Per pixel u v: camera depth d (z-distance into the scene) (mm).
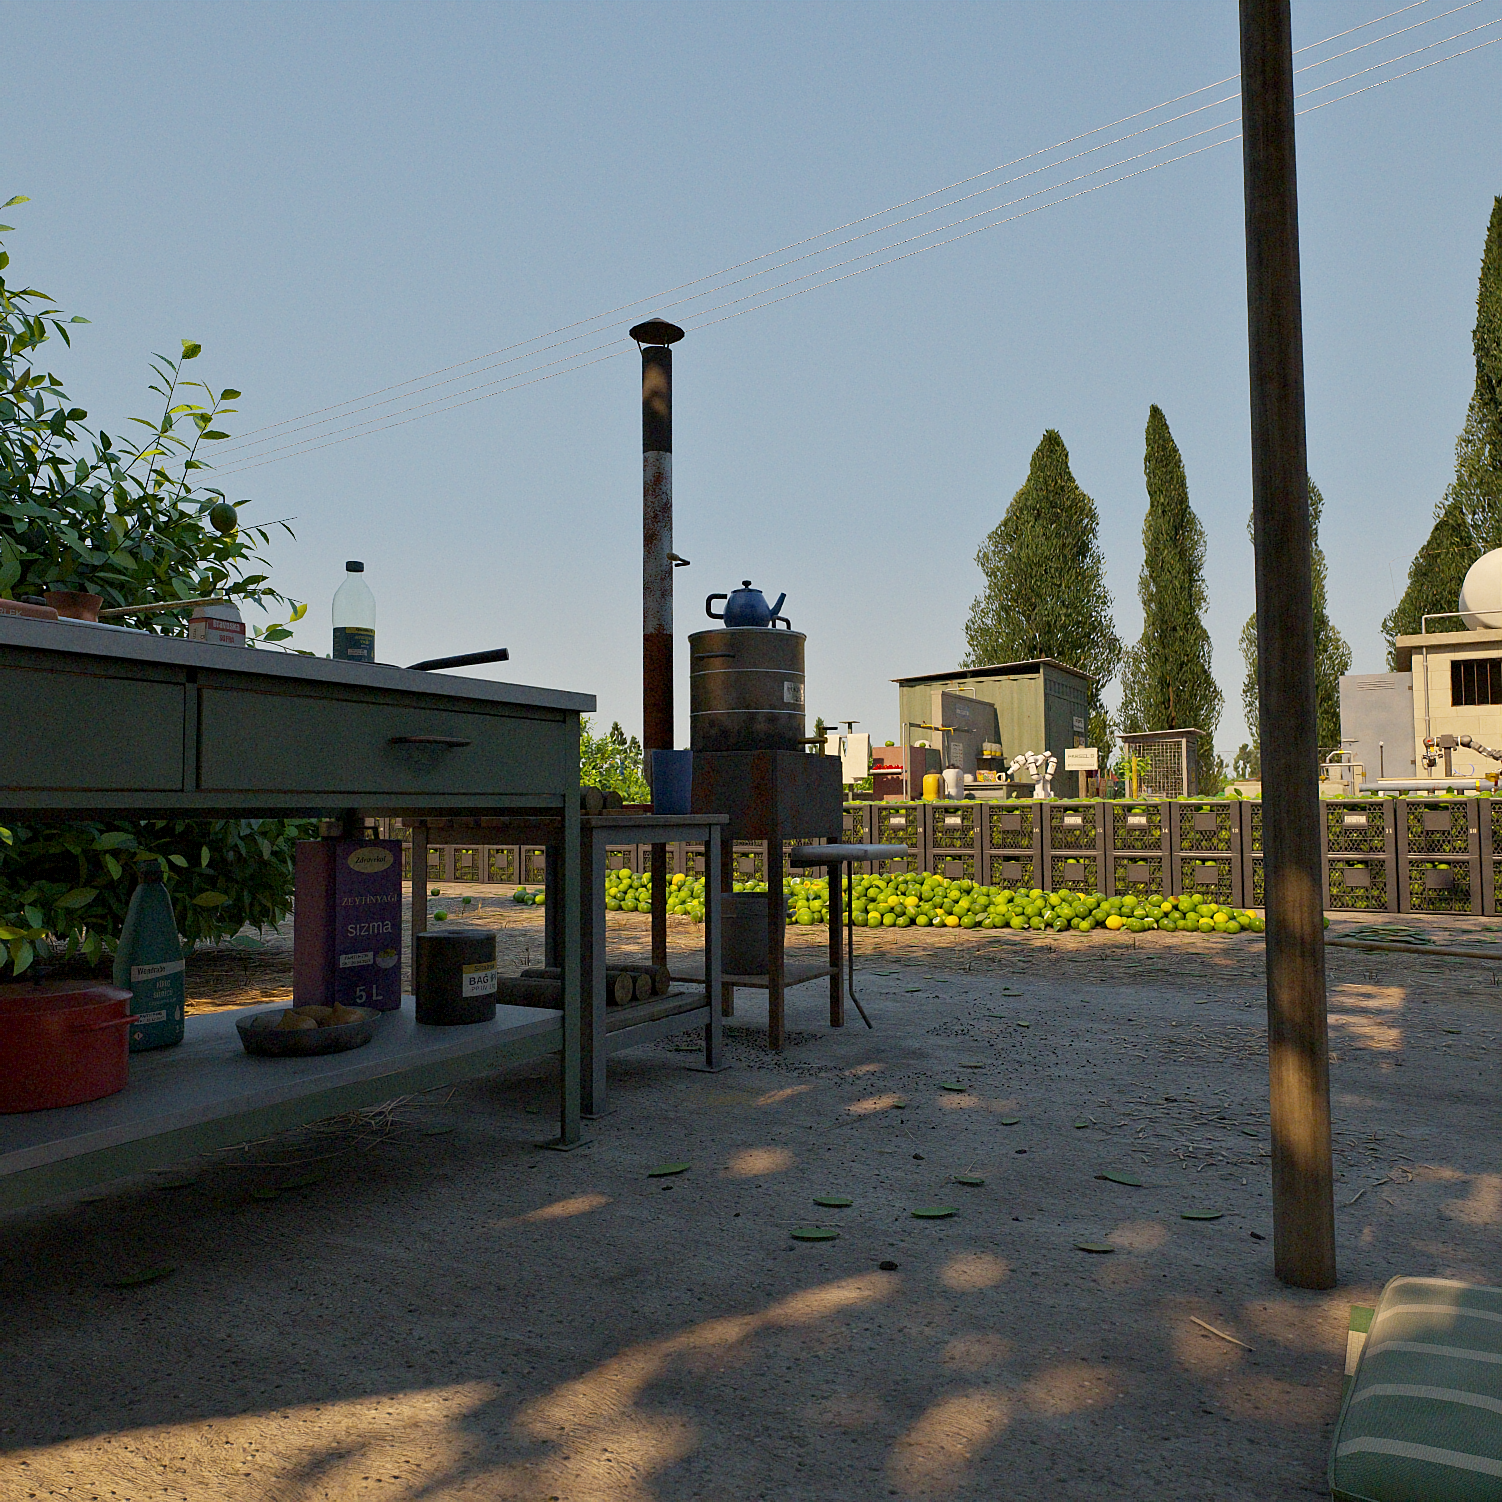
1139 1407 1075
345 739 1545
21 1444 1036
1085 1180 1727
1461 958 4180
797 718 2888
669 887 6621
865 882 5786
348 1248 1486
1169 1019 3033
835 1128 2026
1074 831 6766
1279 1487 948
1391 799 5962
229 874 3962
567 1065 1928
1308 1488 947
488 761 1786
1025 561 20077
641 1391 1122
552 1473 984
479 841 2280
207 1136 1354
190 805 1349
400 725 1631
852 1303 1309
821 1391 1119
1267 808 1388
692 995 2497
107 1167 1249
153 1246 1495
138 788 1291
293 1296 1344
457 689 1703
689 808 2473
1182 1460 985
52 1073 1332
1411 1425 864
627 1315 1291
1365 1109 2114
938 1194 1672
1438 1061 2514
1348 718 13220
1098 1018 3055
